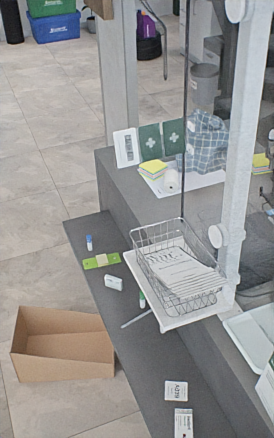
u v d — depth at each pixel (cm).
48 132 408.9
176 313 111.9
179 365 141.0
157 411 130.1
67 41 590.3
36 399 214.1
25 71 519.3
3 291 266.4
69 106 446.8
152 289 118.1
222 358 119.3
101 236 188.0
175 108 434.4
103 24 293.9
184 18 505.6
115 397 213.2
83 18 623.9
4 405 212.5
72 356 230.7
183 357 143.1
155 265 119.1
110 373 219.0
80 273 274.9
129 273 171.5
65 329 239.8
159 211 164.5
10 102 459.1
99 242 185.3
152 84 478.2
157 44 524.9
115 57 288.0
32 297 262.0
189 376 138.0
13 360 209.4
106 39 295.9
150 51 523.6
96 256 177.5
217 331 124.1
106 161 191.3
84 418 206.1
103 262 174.8
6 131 413.5
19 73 515.5
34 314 231.7
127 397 213.0
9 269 279.9
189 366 140.6
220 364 122.0
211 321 126.7
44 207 325.7
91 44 578.1
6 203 331.1
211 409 129.9
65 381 220.6
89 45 575.6
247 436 116.9
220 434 124.4
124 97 291.2
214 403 131.2
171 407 130.8
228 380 119.5
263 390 107.6
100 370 217.1
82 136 400.9
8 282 271.7
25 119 430.0
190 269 113.0
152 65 517.5
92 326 239.3
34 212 321.8
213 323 126.2
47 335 241.1
